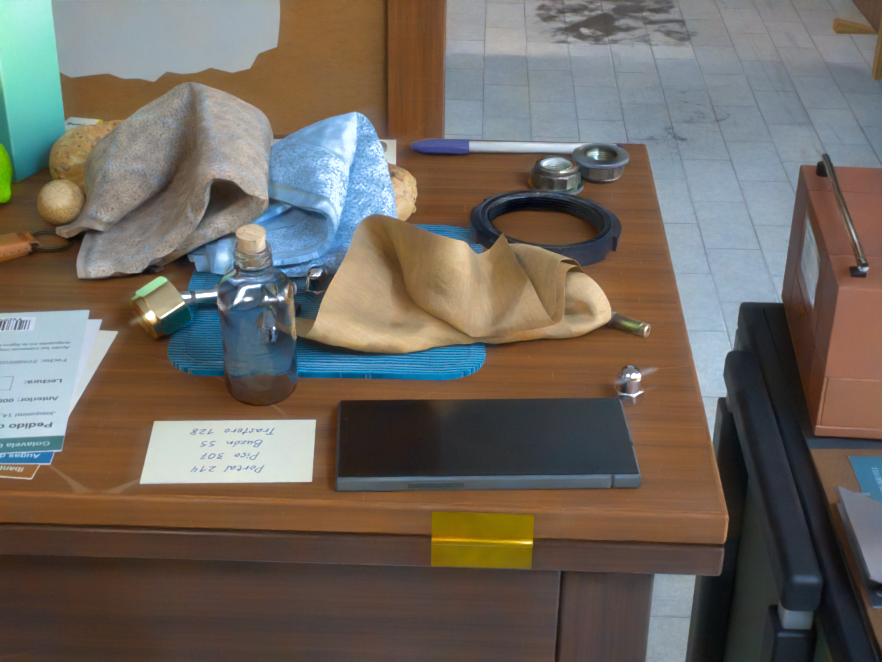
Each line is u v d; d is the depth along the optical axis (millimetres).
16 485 739
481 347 856
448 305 838
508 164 1093
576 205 1010
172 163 985
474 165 1090
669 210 2796
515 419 780
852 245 981
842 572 900
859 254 966
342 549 744
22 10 1013
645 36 3666
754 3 3908
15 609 793
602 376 837
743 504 1145
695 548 737
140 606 789
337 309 833
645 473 756
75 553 750
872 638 844
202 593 784
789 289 1148
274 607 787
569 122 3171
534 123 3163
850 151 3054
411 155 1105
